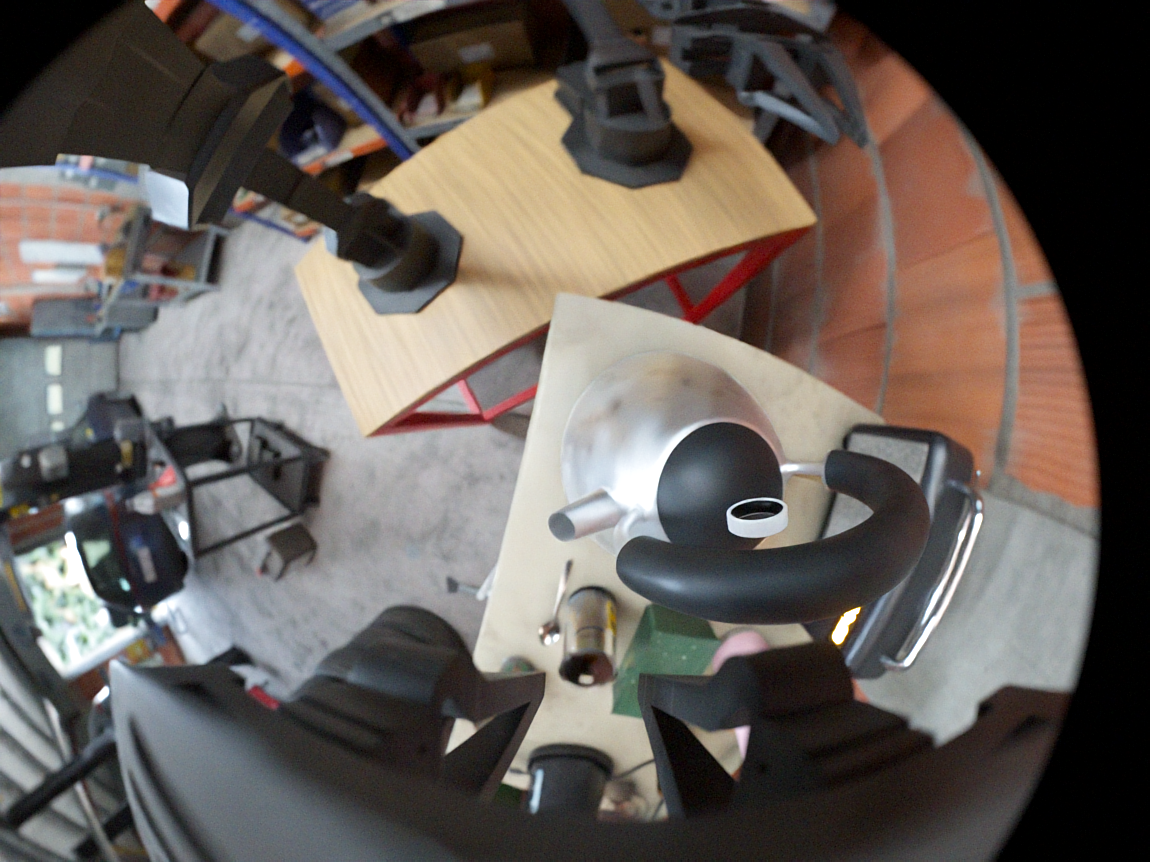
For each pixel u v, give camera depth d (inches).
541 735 19.09
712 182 8.27
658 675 3.08
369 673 2.01
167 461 33.42
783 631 11.12
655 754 2.43
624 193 10.67
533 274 14.36
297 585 82.35
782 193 6.48
